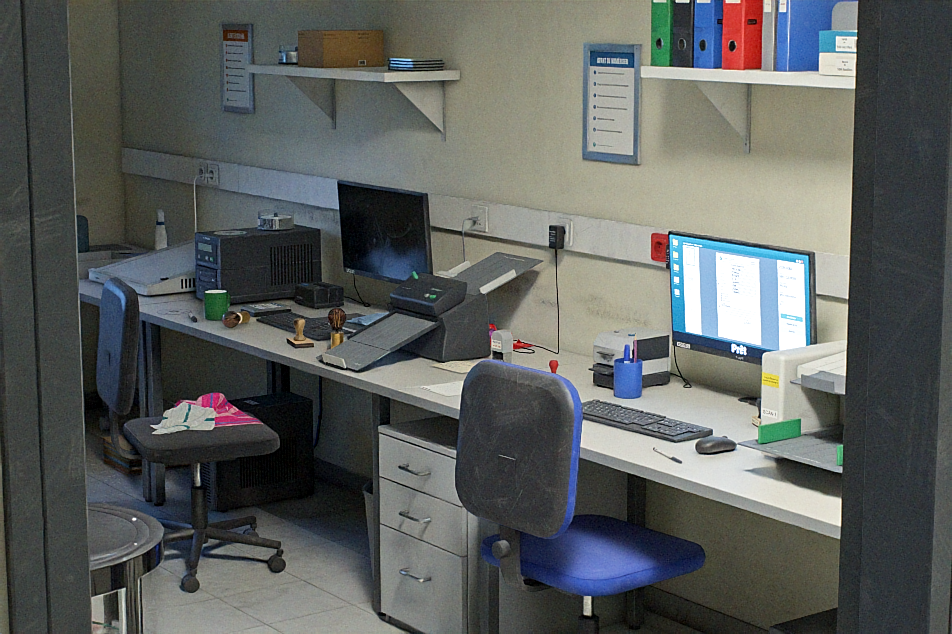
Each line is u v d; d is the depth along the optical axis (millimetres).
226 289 6632
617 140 5531
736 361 5221
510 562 4577
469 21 6081
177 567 6070
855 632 2092
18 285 1329
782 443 4299
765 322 4849
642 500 5407
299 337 5906
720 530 5347
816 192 4907
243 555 6198
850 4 4569
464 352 5648
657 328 5480
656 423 4775
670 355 5309
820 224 4908
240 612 5628
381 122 6567
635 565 4573
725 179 5182
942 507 1972
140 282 6890
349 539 6379
